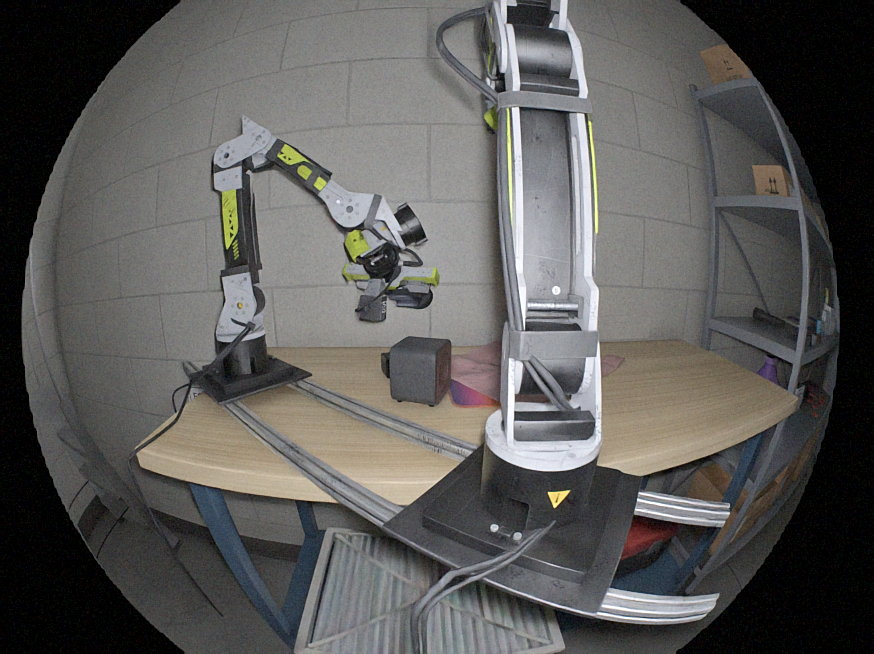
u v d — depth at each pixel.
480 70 0.735
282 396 0.567
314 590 0.705
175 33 0.587
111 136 0.671
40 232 0.518
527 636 0.557
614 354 0.788
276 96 0.724
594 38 0.704
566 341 0.228
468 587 0.753
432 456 0.407
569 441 0.226
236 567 0.479
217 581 0.839
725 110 0.667
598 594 0.167
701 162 0.798
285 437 0.399
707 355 0.740
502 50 0.213
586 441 0.223
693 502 0.239
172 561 0.840
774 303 0.922
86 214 0.729
